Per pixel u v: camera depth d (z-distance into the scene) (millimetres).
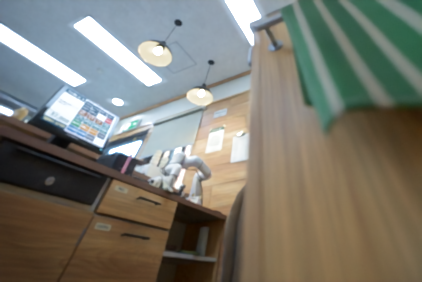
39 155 716
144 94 3117
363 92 120
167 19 2259
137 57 2609
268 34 303
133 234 882
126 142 2976
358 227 124
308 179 157
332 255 120
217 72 2828
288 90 238
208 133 2300
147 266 920
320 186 150
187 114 2733
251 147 204
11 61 2627
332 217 134
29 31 2331
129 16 2226
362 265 112
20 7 2133
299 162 170
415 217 117
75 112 992
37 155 712
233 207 1442
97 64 2688
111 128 1131
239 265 1165
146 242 951
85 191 809
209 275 1299
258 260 136
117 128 3351
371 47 160
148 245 955
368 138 160
